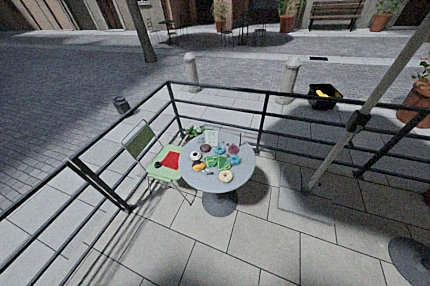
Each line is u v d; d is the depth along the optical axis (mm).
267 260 1351
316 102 2684
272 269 1307
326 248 1381
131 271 1363
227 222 1585
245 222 1574
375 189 1715
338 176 1853
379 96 855
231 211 1643
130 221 1658
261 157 2128
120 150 1465
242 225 1556
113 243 1524
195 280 1292
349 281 1225
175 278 1310
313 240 1428
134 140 1432
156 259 1411
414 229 1434
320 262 1317
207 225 1579
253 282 1259
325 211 1542
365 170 1745
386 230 1443
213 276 1302
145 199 1820
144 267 1376
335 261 1315
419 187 1697
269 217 1591
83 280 1343
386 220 1500
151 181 1984
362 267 1277
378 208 1579
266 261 1347
